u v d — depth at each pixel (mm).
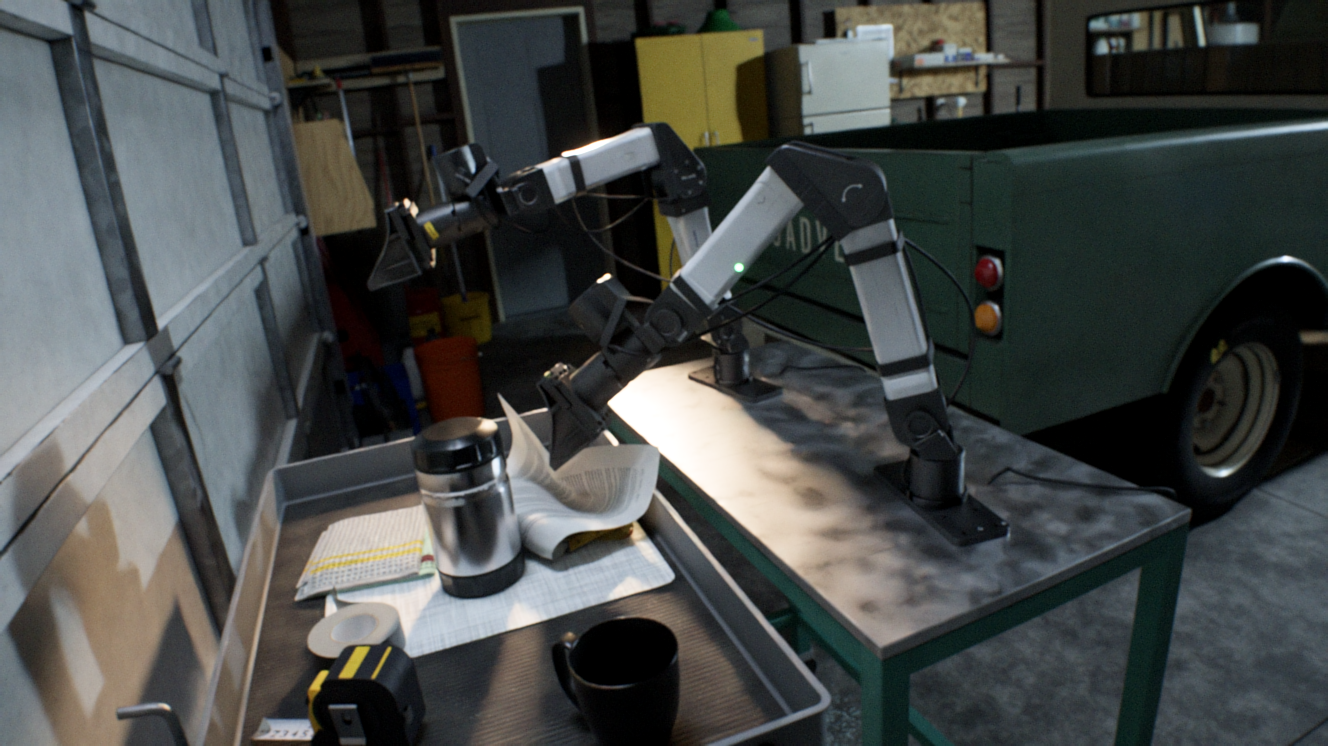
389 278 1126
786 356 1527
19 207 765
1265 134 1886
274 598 919
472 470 834
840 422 1193
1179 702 1637
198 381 1366
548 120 5568
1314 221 2046
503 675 751
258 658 807
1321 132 1968
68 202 905
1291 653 1712
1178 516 842
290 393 2189
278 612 889
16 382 698
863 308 864
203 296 1396
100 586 792
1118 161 1725
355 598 901
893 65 6267
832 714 1758
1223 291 1959
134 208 1170
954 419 1159
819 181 807
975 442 1078
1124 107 3344
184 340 1219
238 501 1473
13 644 593
